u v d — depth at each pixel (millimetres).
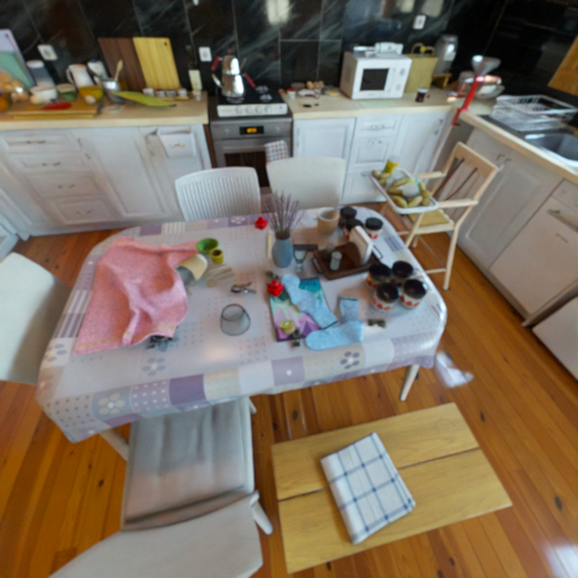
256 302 1024
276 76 2292
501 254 1970
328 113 2030
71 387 787
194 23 1964
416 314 1008
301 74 2317
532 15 2073
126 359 861
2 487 1235
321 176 1634
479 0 2202
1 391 1507
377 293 966
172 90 2089
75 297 1000
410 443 993
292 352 891
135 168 2065
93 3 1805
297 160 1578
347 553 802
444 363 1686
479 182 2064
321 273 1108
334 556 797
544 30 2011
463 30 2329
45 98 1911
